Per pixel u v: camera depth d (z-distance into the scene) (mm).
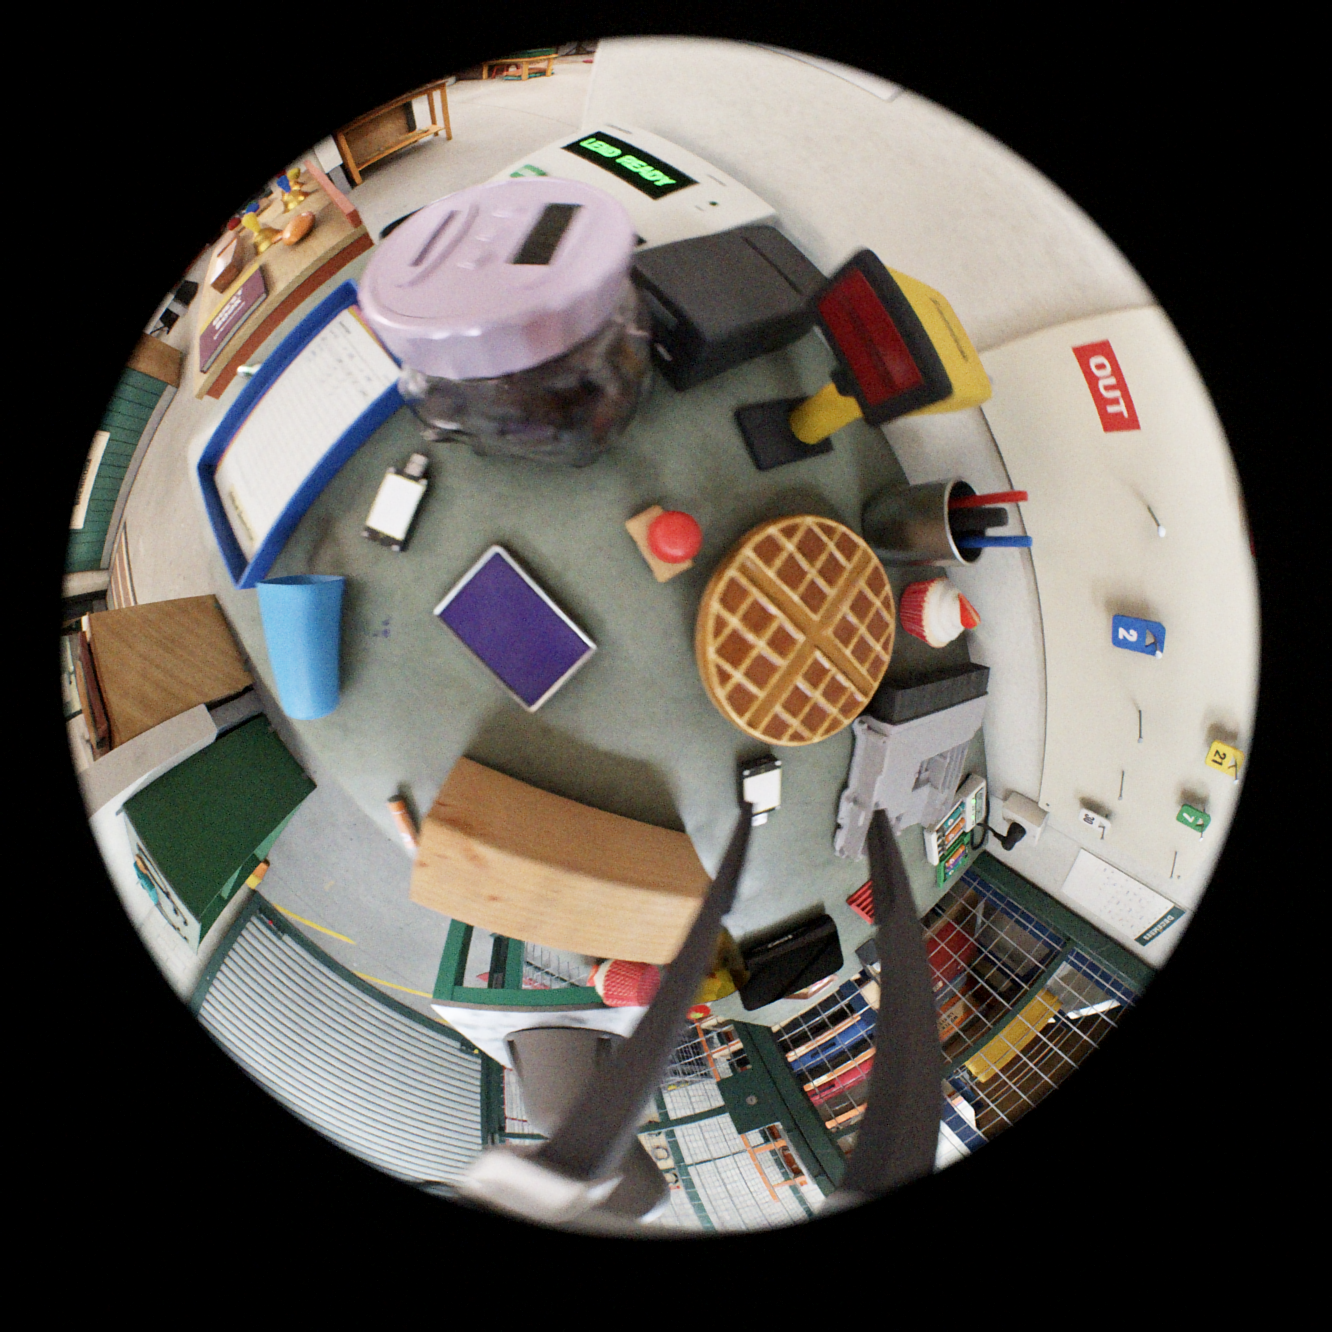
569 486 238
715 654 237
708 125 83
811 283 171
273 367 135
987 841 493
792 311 173
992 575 271
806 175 103
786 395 259
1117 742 151
